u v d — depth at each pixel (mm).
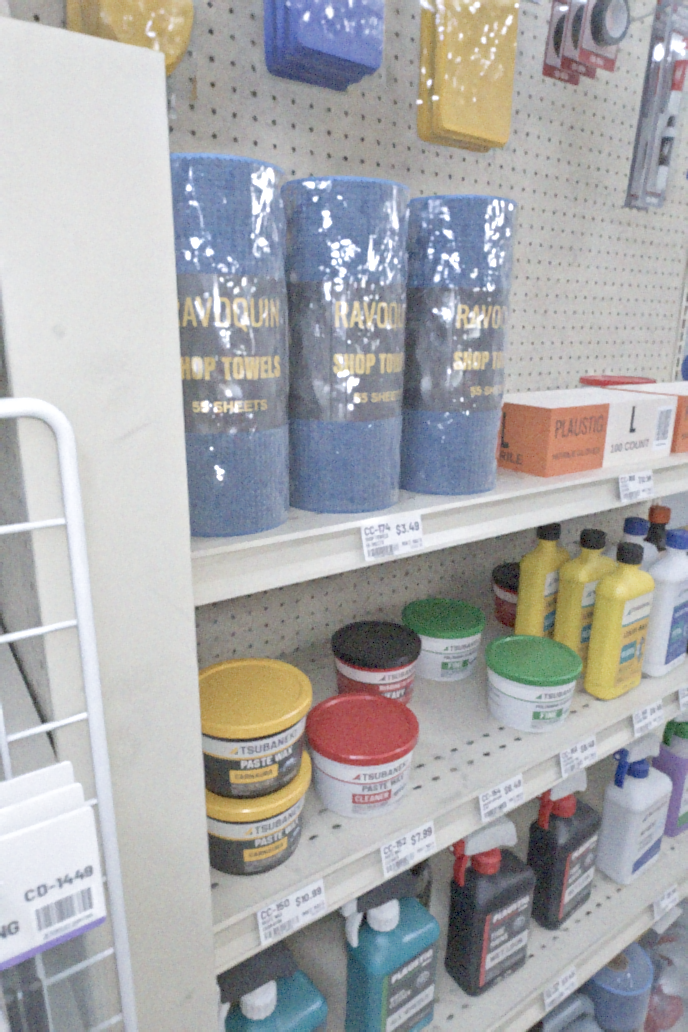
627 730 838
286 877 578
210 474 495
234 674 609
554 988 889
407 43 848
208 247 452
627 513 1392
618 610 819
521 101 975
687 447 876
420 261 594
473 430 626
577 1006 959
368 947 756
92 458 311
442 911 994
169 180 301
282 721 539
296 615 1041
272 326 490
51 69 265
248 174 449
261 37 744
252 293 471
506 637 854
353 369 541
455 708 836
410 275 605
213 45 718
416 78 867
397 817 650
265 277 476
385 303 538
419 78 788
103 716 335
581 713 828
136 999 400
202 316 463
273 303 487
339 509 574
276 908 556
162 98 290
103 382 305
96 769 339
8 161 264
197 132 730
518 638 855
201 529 508
